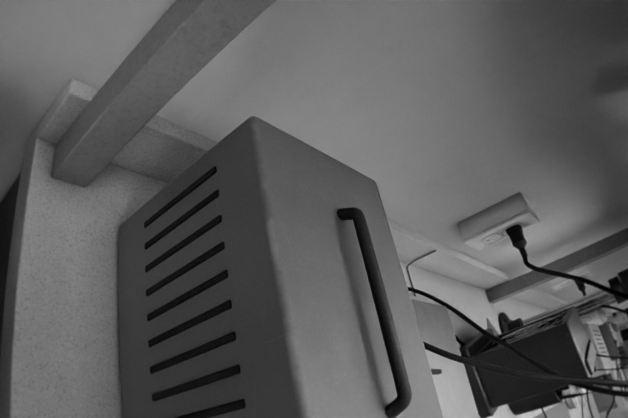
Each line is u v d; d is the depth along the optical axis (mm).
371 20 340
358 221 269
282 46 348
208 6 226
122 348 291
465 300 868
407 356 268
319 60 368
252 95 390
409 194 605
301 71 376
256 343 211
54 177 321
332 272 247
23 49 295
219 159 269
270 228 226
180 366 244
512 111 479
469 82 425
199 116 399
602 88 467
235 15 235
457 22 355
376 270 254
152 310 277
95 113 286
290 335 200
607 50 411
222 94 381
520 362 644
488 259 929
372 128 463
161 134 354
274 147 261
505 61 406
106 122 285
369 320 254
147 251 299
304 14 325
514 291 947
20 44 291
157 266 285
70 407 258
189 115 396
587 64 426
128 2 285
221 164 267
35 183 309
